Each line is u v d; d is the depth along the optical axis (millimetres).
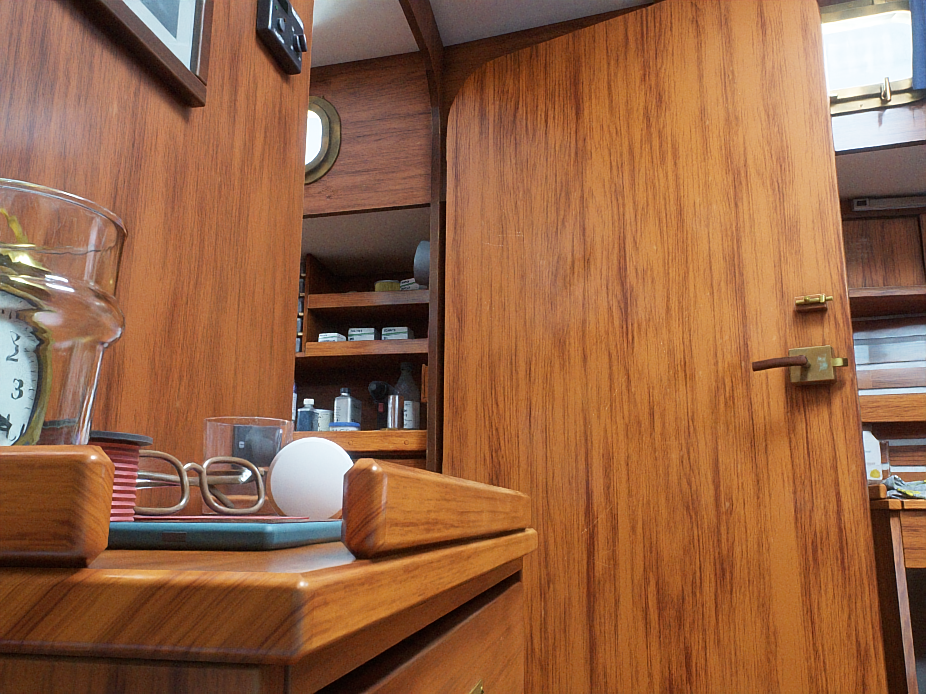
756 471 1374
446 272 1816
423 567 283
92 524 194
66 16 579
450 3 1831
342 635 200
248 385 850
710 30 1571
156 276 683
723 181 1501
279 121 954
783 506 1340
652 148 1593
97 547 194
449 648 379
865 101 1603
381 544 237
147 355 666
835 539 1289
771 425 1374
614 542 1487
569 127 1708
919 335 1975
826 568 1289
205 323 764
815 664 1272
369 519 236
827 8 1667
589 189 1654
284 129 969
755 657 1321
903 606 1333
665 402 1483
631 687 1422
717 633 1360
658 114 1599
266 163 914
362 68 2023
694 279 1496
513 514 540
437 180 1871
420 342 2179
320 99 2028
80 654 187
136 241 656
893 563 1354
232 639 178
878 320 2013
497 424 1670
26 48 537
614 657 1448
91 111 603
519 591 658
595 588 1491
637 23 1664
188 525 284
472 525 383
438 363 1796
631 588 1454
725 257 1472
